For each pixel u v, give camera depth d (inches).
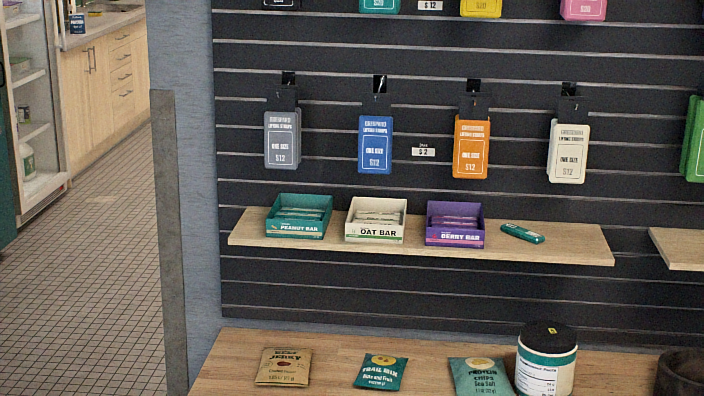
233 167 94.50
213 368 93.11
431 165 92.25
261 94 91.50
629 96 87.80
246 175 94.66
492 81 89.13
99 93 236.92
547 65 87.59
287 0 82.81
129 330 151.70
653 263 93.40
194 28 90.76
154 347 146.31
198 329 102.57
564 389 87.24
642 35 85.72
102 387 134.43
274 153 88.25
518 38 86.99
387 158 87.25
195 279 100.43
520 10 86.07
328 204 90.91
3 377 136.60
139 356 143.44
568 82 87.86
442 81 89.16
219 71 91.38
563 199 92.05
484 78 89.11
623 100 87.99
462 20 87.41
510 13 86.26
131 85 261.49
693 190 90.34
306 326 101.03
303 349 95.85
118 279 171.09
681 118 88.49
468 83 88.89
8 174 176.75
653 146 89.64
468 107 85.16
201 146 94.99
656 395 88.45
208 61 91.78
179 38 91.27
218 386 89.79
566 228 91.18
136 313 157.73
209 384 90.12
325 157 93.59
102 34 232.75
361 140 86.90
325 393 88.93
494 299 96.65
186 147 95.20
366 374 90.10
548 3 85.59
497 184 92.21
